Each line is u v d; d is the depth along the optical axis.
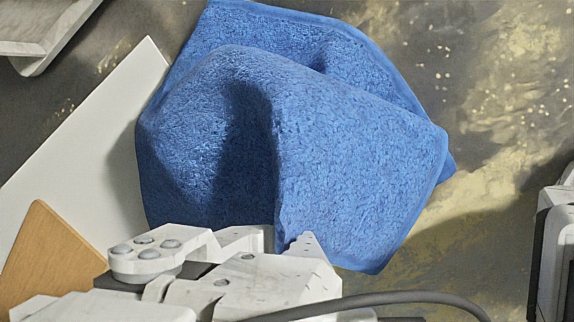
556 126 0.254
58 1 0.320
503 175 0.266
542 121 0.256
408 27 0.272
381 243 0.247
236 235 0.196
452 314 0.287
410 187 0.245
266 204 0.246
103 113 0.351
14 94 0.382
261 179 0.248
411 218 0.252
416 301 0.108
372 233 0.239
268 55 0.242
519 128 0.260
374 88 0.278
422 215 0.284
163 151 0.276
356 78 0.276
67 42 0.348
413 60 0.274
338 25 0.281
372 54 0.275
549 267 0.170
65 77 0.361
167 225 0.169
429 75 0.272
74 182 0.370
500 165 0.266
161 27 0.327
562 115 0.252
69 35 0.343
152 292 0.129
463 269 0.281
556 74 0.250
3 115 0.389
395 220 0.245
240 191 0.252
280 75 0.226
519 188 0.264
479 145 0.268
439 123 0.274
